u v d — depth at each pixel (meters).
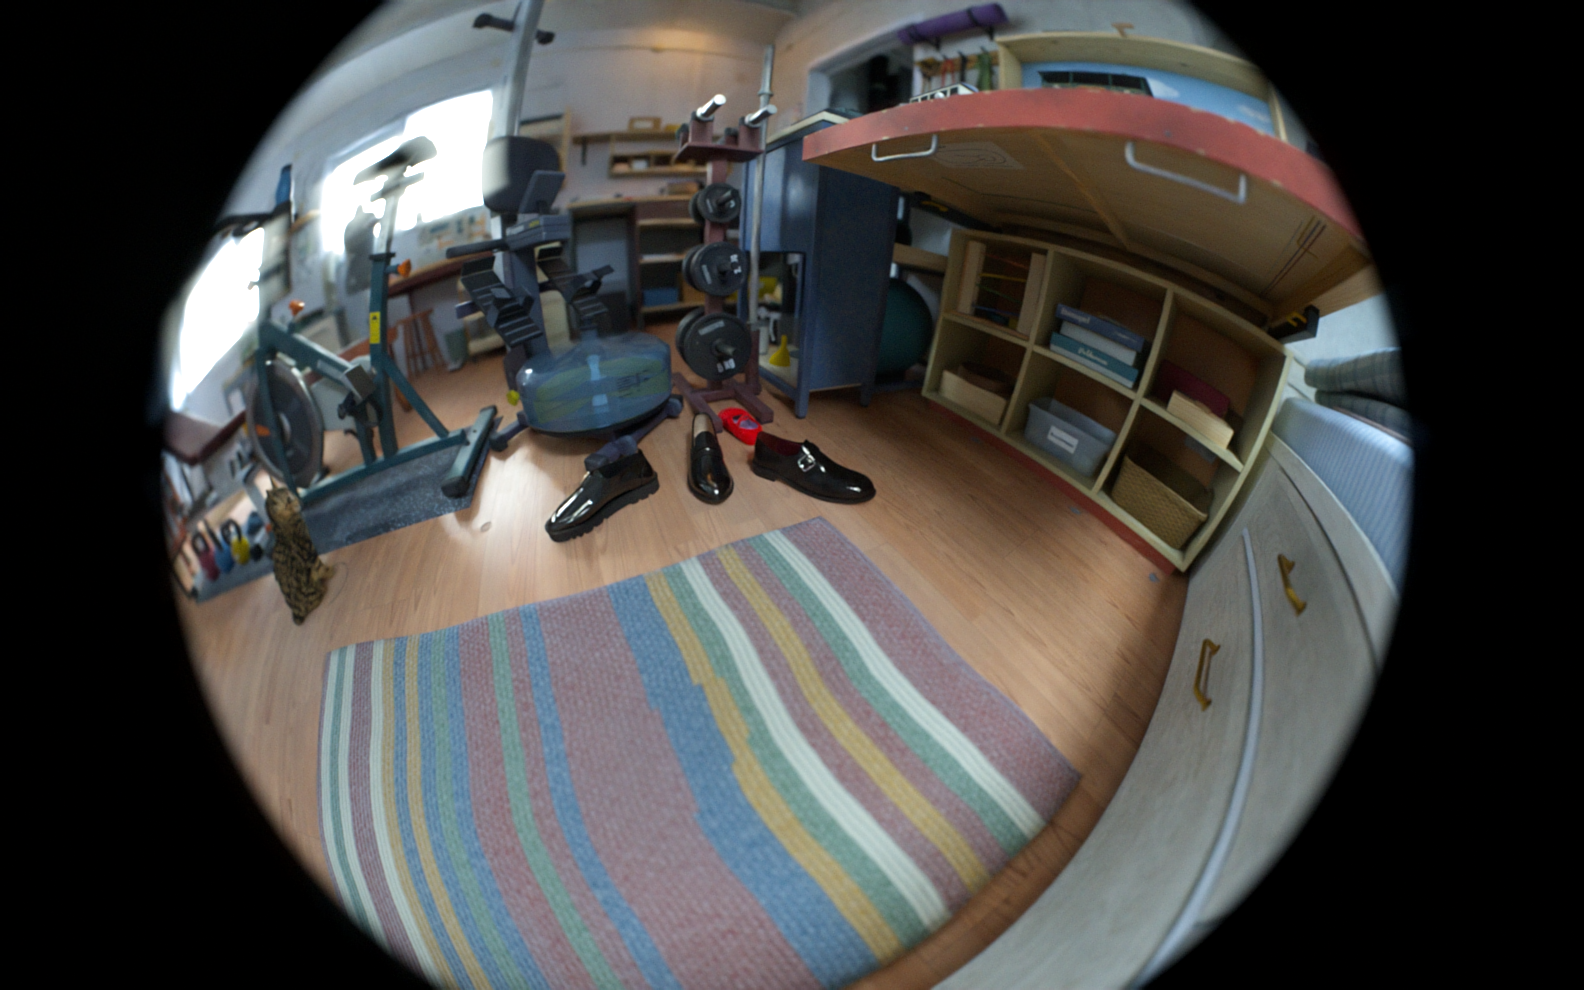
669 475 0.811
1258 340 0.250
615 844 0.220
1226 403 0.414
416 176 0.318
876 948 0.126
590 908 0.138
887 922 0.156
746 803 0.291
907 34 0.681
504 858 0.150
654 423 0.962
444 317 1.686
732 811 0.281
